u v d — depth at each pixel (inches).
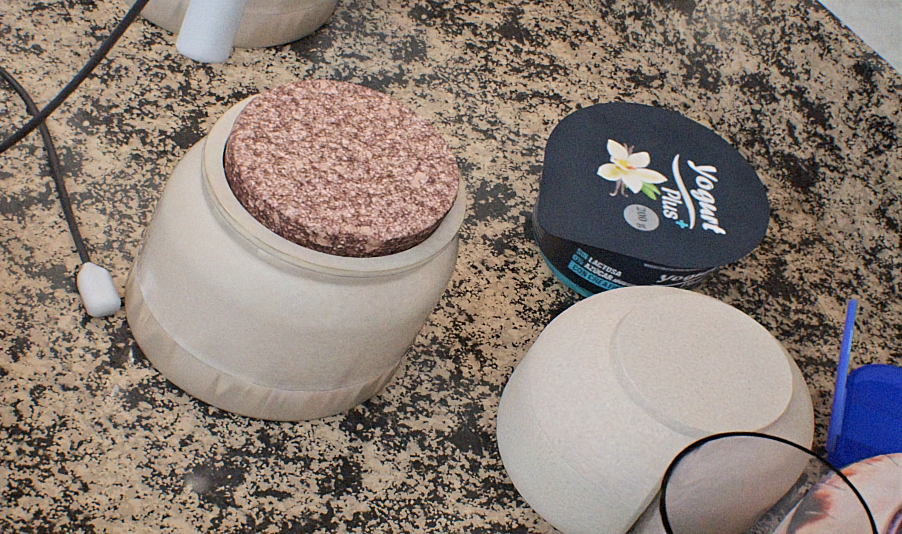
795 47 37.68
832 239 38.91
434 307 31.36
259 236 28.90
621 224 33.96
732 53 38.91
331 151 29.78
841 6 37.07
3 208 33.06
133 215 33.84
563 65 39.87
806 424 31.11
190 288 30.03
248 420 31.75
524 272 35.76
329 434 32.06
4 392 30.66
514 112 38.49
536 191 37.23
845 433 34.88
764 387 30.64
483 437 32.99
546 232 35.08
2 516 29.19
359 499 31.40
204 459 31.00
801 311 37.30
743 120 39.41
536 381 30.76
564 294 35.71
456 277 35.18
